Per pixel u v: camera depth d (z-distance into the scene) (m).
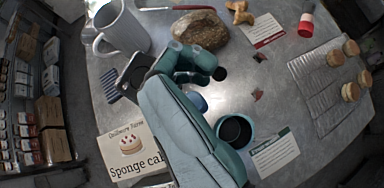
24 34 0.979
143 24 0.513
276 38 0.439
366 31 0.955
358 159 0.935
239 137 0.374
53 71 1.353
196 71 0.173
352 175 0.884
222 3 0.493
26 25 1.213
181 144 0.082
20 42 0.949
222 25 0.403
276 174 0.356
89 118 1.436
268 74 0.421
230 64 0.441
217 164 0.075
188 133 0.080
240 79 0.428
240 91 0.421
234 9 0.461
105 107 0.463
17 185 0.600
